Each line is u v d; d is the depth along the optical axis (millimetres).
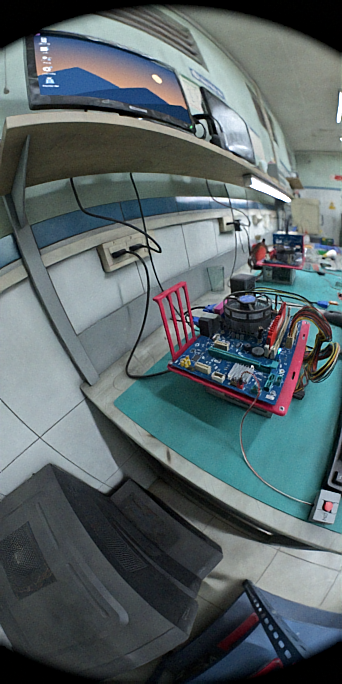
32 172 177
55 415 441
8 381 332
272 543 413
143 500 569
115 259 435
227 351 309
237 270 983
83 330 443
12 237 265
